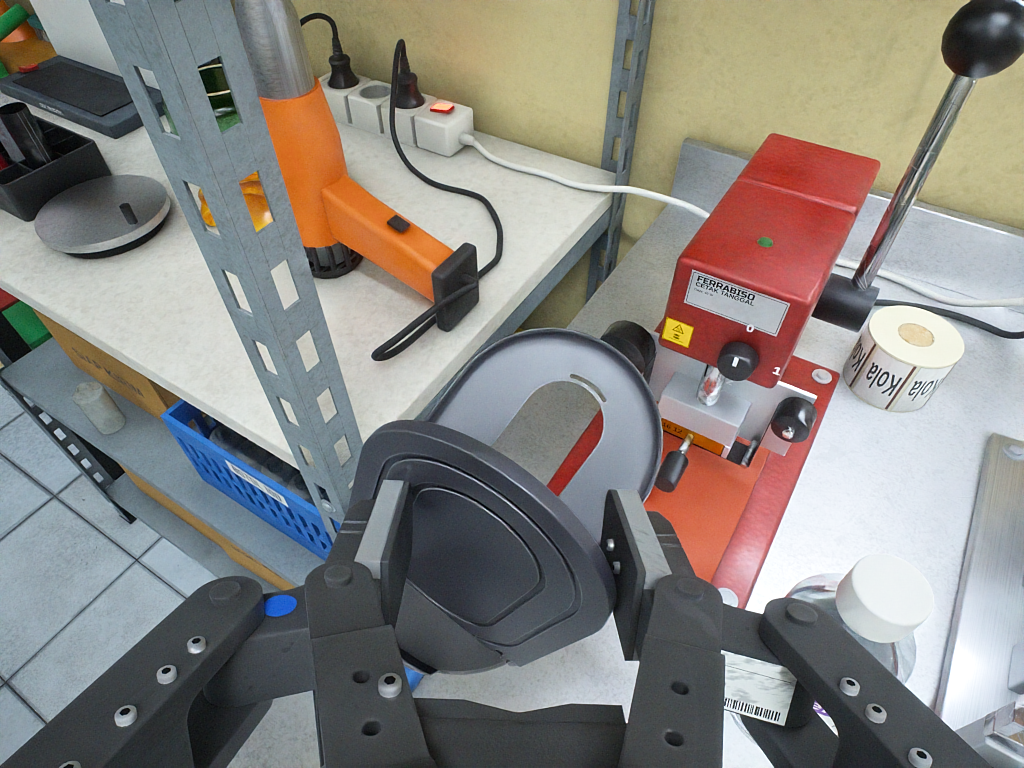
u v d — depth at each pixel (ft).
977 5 0.835
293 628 0.365
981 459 1.591
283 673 0.371
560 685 1.264
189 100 0.828
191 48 0.802
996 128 1.706
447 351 1.816
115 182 2.275
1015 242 1.812
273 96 1.612
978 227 1.839
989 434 1.640
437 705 0.306
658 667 0.305
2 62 3.485
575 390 1.758
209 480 3.002
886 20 1.684
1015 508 1.463
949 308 1.947
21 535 4.639
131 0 0.741
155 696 0.295
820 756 0.357
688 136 2.188
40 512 4.761
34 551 4.555
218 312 1.938
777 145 1.306
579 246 2.283
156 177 2.440
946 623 1.329
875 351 1.623
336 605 0.361
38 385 3.495
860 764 0.303
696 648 0.321
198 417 2.862
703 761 0.257
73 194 2.230
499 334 2.002
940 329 1.636
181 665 0.313
